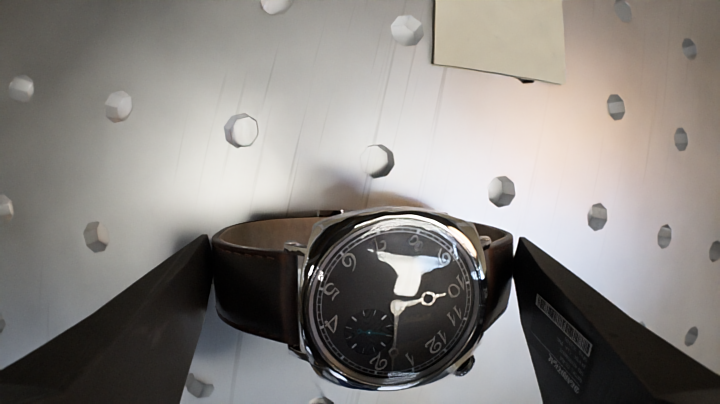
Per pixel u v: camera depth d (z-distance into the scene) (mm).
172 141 144
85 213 141
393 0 150
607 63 164
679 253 179
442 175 158
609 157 168
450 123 157
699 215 180
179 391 84
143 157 143
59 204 139
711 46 173
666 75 170
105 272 144
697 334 188
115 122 142
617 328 65
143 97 141
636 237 173
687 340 193
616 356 59
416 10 151
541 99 161
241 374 154
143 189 144
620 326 66
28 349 141
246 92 146
